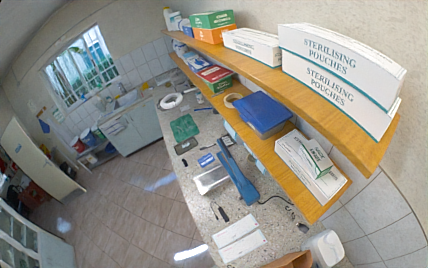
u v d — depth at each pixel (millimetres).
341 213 526
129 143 2418
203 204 961
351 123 220
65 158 2392
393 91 118
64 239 1479
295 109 283
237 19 652
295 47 278
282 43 308
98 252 1432
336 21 263
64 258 1015
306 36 235
